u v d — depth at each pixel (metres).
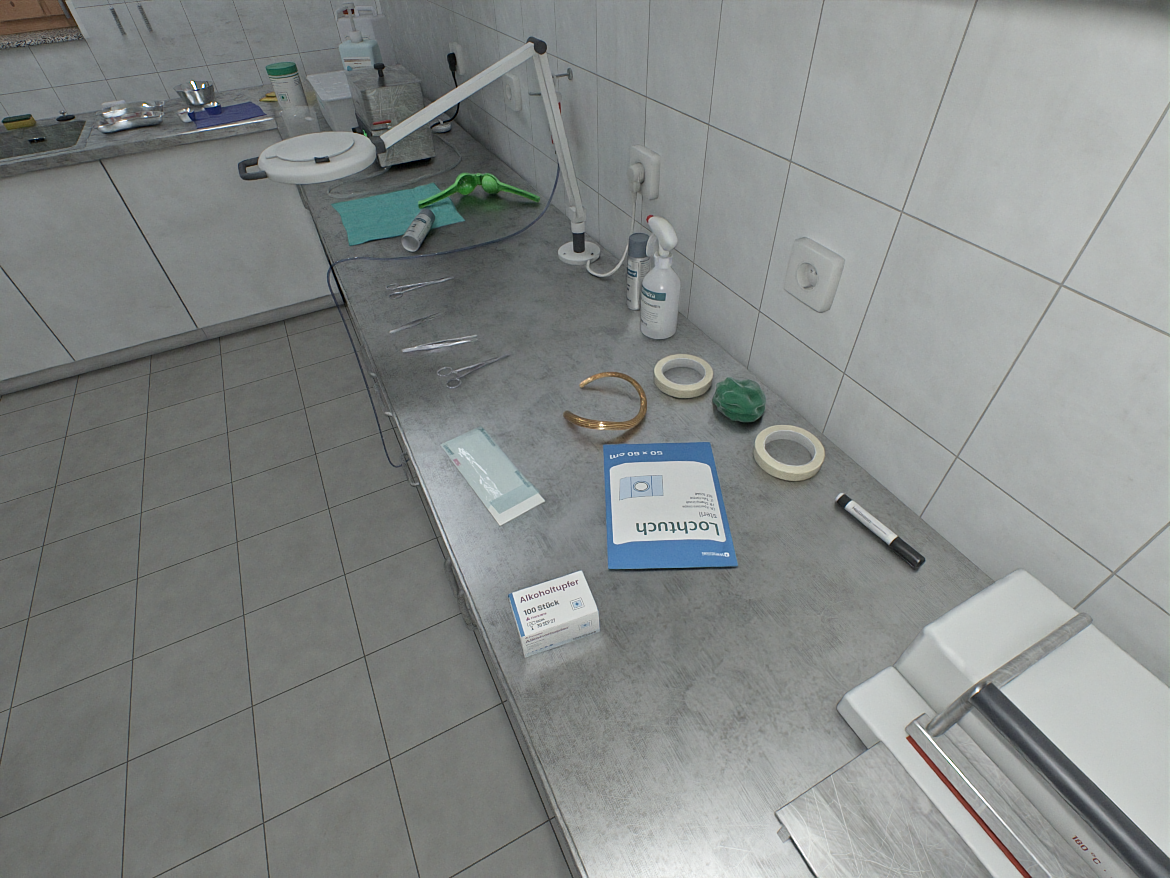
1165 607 0.585
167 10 2.386
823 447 0.880
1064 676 0.514
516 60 1.044
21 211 2.116
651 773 0.586
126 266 2.377
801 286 0.868
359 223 1.540
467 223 1.524
